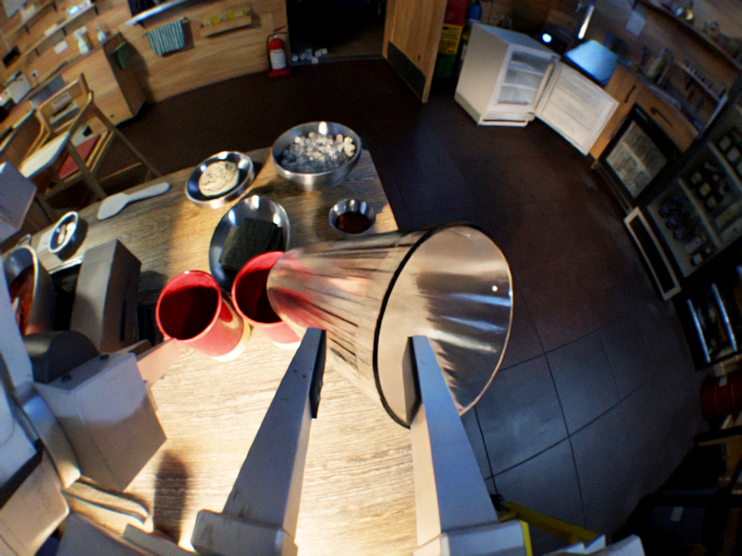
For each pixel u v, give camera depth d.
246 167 0.497
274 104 1.817
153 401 0.134
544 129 1.911
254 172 0.492
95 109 0.761
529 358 1.099
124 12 1.027
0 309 0.061
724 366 0.940
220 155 0.497
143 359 0.167
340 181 0.468
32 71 0.841
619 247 1.415
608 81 1.251
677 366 1.066
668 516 0.556
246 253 0.411
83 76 0.612
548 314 1.192
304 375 0.094
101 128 1.617
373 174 0.512
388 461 0.313
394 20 1.797
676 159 0.969
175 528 0.241
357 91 1.919
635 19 0.928
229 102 1.854
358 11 3.348
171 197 0.478
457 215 1.405
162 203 0.471
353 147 0.469
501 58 1.290
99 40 1.052
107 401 0.096
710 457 0.748
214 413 0.324
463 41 1.842
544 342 1.132
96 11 0.851
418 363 0.103
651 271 1.319
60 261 0.404
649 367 1.072
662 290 1.240
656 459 0.836
